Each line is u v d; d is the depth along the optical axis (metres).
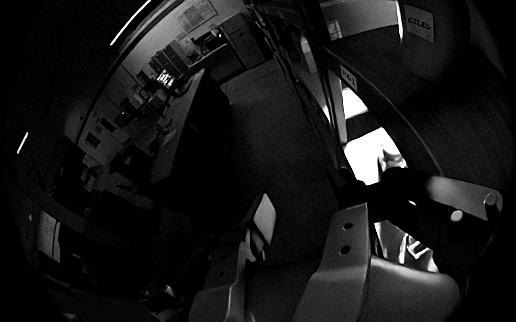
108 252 2.201
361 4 0.540
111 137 5.733
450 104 0.102
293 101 2.499
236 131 2.712
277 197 1.716
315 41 0.324
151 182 1.302
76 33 1.993
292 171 1.819
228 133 2.784
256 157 2.186
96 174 8.360
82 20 1.816
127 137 5.921
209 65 3.805
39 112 2.319
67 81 3.026
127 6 2.343
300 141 2.005
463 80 0.081
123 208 2.090
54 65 2.077
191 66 3.734
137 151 1.374
